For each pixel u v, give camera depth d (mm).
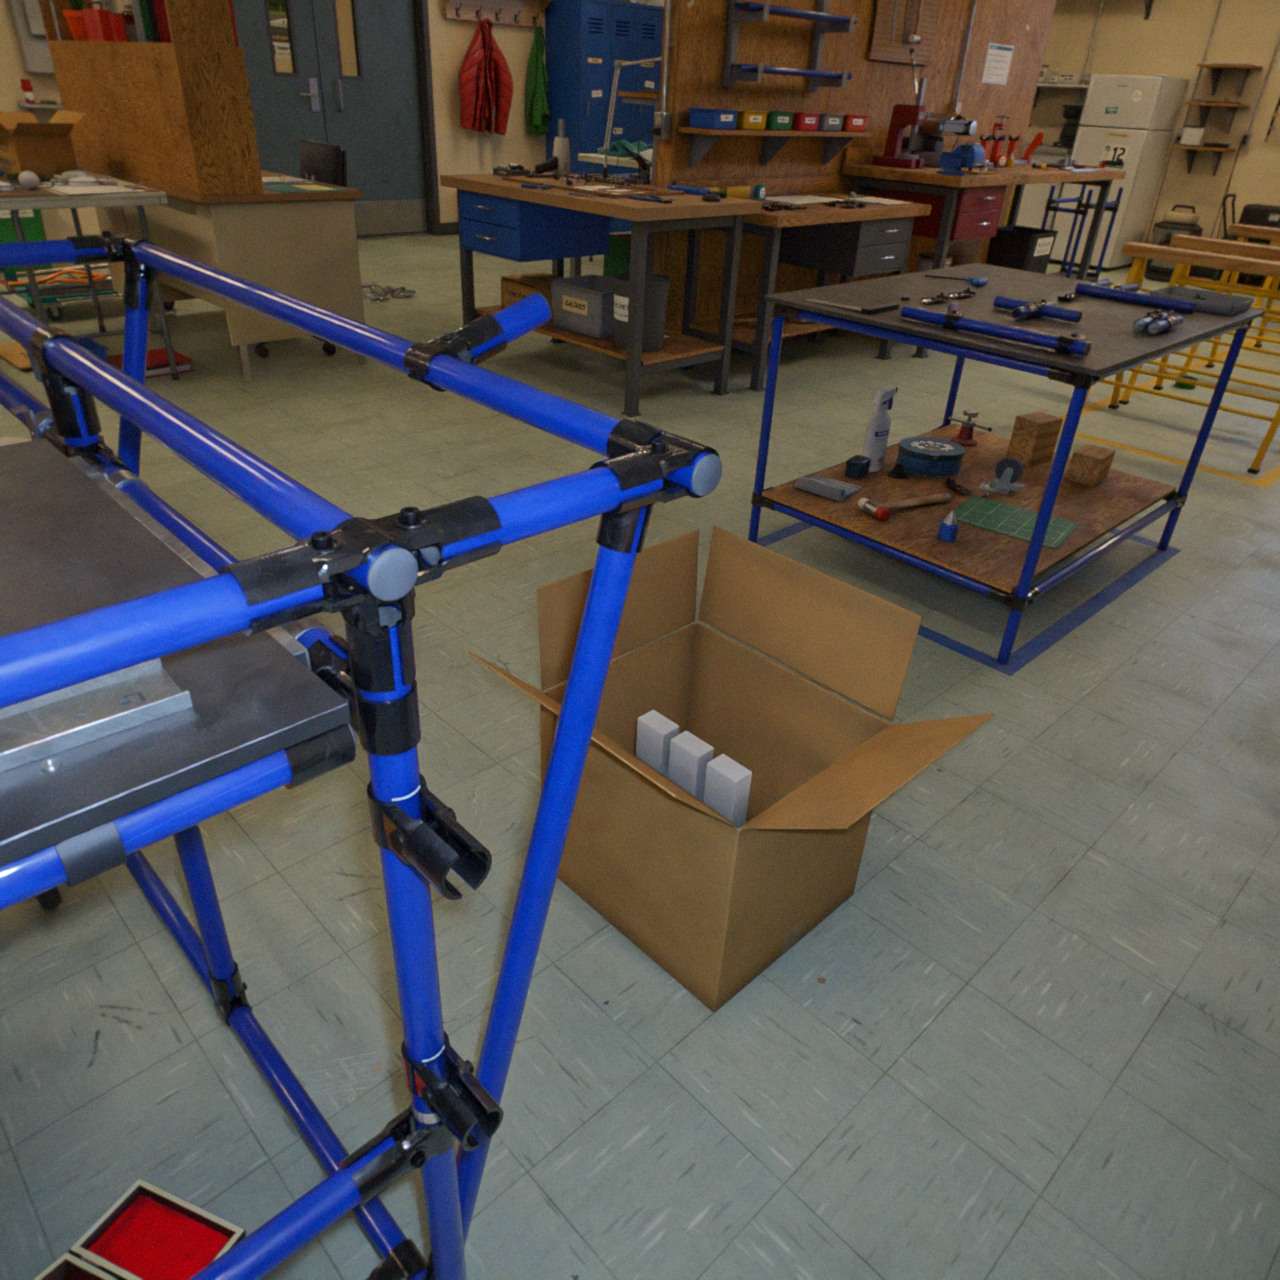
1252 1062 1351
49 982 1372
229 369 4184
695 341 4128
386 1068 1278
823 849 1422
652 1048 1324
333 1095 1241
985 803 1825
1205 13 7412
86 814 402
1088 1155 1219
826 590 1446
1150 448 3821
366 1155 679
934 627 2428
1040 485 2812
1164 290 2645
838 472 2827
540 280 4410
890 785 1142
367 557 450
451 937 1479
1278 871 1698
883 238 4455
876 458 2821
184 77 3405
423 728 1949
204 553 652
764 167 4526
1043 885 1639
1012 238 5799
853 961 1475
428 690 2070
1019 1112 1266
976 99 5532
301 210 3893
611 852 1442
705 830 1247
